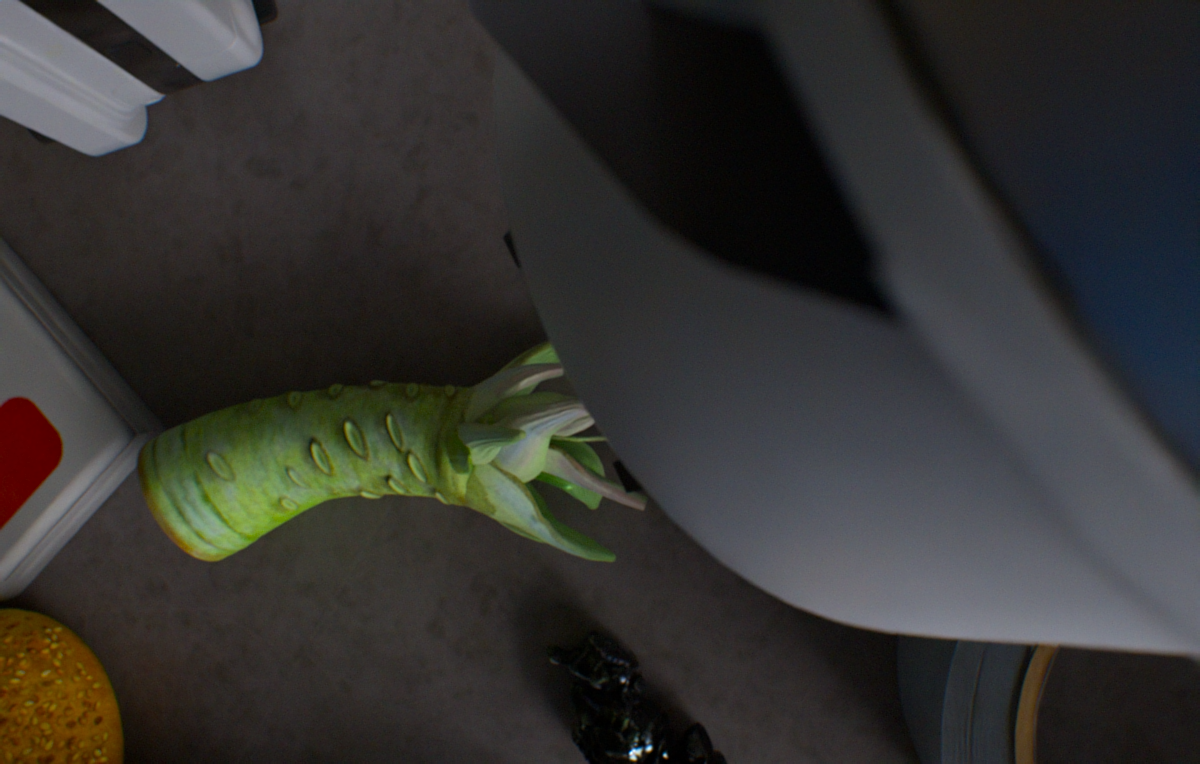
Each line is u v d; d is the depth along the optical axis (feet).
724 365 0.171
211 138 0.736
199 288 0.739
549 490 0.683
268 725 0.729
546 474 0.651
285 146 0.723
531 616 0.686
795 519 0.187
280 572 0.726
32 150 0.769
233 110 0.732
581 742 0.651
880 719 0.637
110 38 0.581
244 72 0.730
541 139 0.202
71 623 0.764
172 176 0.743
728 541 0.218
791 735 0.649
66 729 0.685
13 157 0.773
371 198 0.709
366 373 0.711
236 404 0.733
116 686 0.756
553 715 0.683
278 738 0.728
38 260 0.769
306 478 0.633
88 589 0.761
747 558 0.220
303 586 0.722
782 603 0.650
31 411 0.702
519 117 0.214
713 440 0.189
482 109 0.691
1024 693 0.480
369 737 0.712
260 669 0.730
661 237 0.170
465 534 0.696
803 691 0.647
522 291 0.686
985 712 0.485
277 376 0.726
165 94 0.678
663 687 0.667
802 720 0.648
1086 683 0.611
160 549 0.747
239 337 0.732
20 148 0.771
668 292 0.175
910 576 0.177
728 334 0.165
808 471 0.171
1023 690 0.480
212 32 0.611
